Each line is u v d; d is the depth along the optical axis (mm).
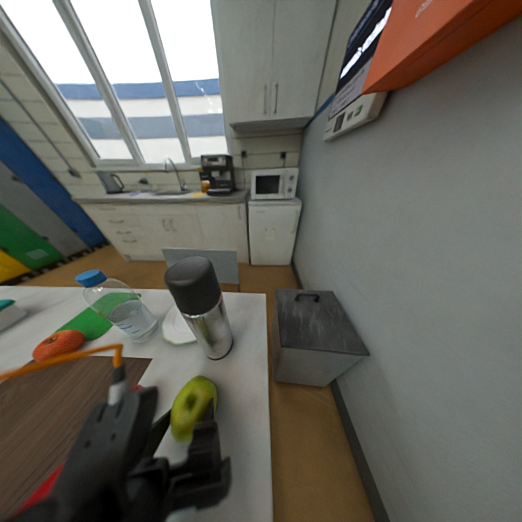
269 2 880
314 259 1034
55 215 1895
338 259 717
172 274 175
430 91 366
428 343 345
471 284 282
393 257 427
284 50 960
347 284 641
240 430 230
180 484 138
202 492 129
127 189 1911
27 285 1654
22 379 309
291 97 1070
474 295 279
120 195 1546
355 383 590
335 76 830
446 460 331
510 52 270
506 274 249
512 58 267
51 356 308
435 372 335
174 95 1398
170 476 138
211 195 1394
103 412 124
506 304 249
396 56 328
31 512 83
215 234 1574
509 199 250
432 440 350
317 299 655
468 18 253
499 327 256
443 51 307
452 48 304
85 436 116
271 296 1357
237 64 1007
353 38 594
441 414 331
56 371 314
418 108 386
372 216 508
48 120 1569
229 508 185
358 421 580
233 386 274
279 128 1385
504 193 254
